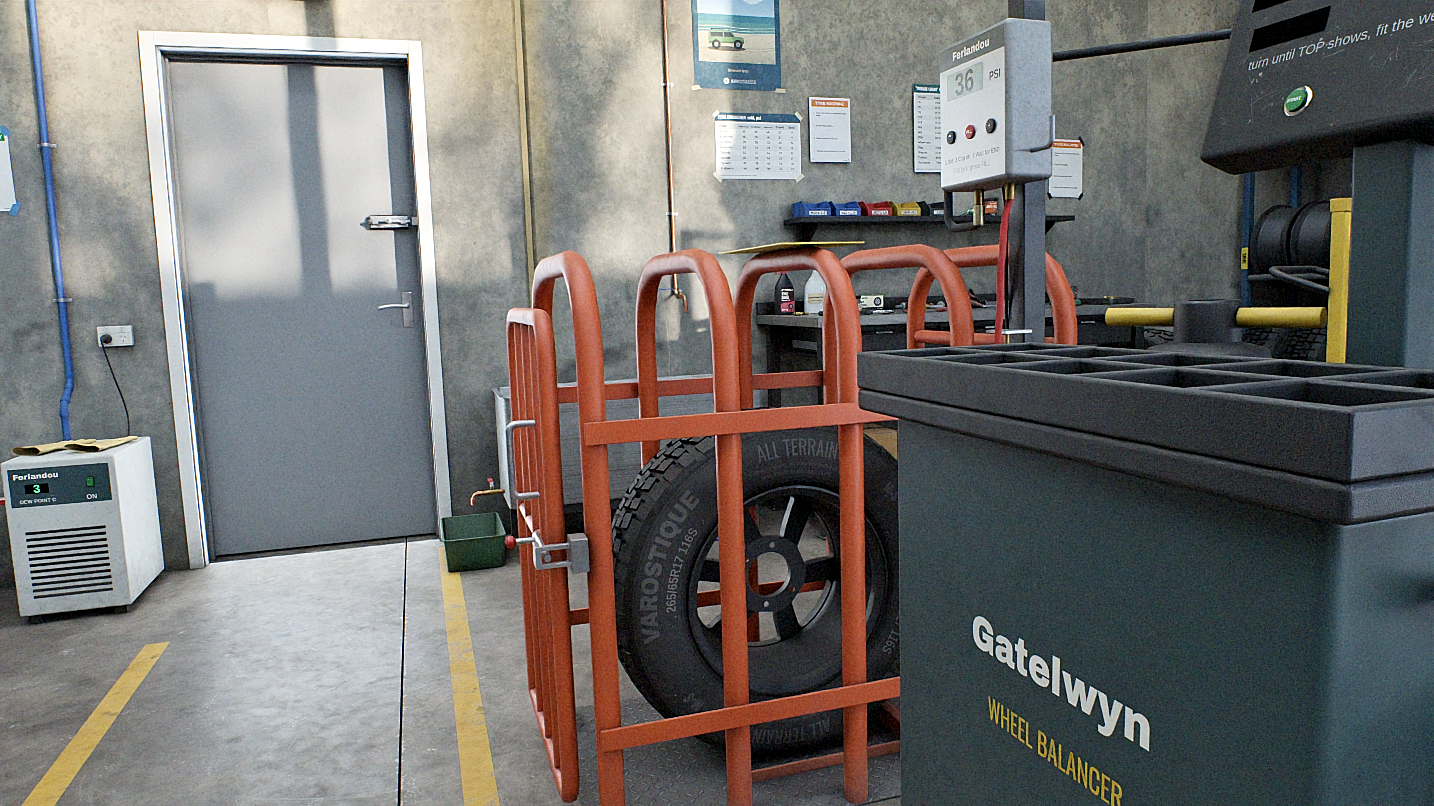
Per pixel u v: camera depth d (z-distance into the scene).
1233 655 0.597
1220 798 0.614
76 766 2.081
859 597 1.792
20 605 3.033
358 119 3.834
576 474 3.635
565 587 1.651
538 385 1.611
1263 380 0.652
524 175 3.952
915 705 1.010
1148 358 0.861
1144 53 4.881
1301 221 4.792
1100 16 4.770
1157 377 0.722
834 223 4.293
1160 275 5.058
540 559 1.584
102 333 3.473
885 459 2.016
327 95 3.787
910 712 1.022
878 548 2.047
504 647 2.746
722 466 1.684
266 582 3.462
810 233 4.272
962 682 0.915
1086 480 0.723
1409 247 0.828
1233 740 0.601
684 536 1.876
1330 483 0.494
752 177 4.256
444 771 2.027
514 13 3.870
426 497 4.075
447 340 3.905
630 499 2.001
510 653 2.698
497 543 3.551
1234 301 0.969
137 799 1.935
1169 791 0.658
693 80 4.126
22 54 3.322
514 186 3.928
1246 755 0.592
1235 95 0.987
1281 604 0.560
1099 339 4.159
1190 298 5.141
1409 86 0.801
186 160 3.648
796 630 2.197
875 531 2.034
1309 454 0.503
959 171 1.765
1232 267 5.217
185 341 3.623
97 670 2.646
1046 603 0.781
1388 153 0.837
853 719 1.819
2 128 3.324
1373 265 0.859
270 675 2.583
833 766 1.987
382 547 3.913
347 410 3.935
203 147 3.662
